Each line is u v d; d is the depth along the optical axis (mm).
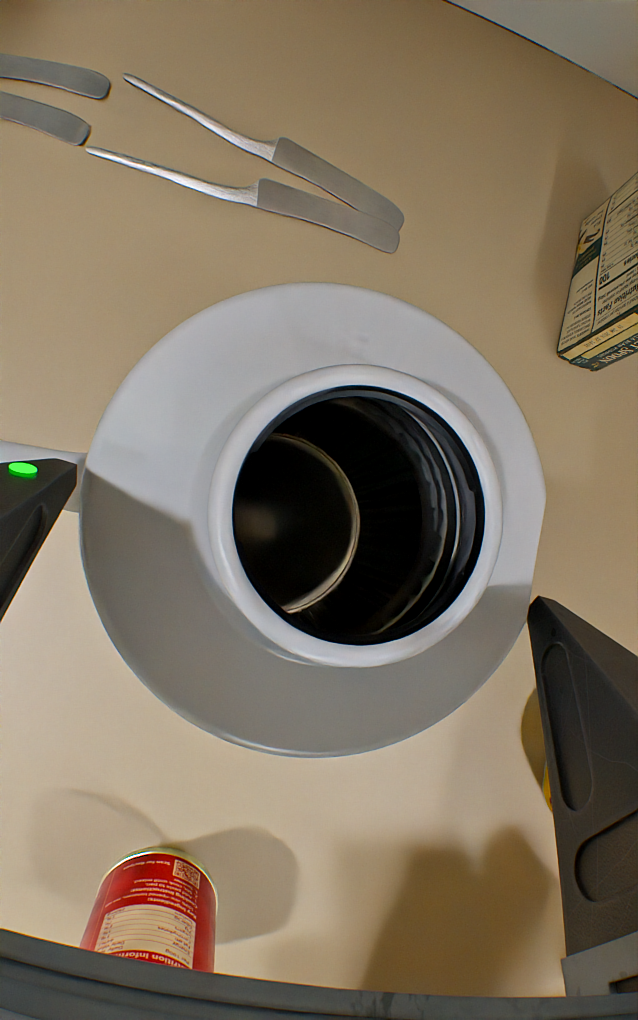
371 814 335
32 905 295
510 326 361
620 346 323
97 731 306
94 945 231
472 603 80
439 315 352
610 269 318
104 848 304
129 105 317
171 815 312
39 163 306
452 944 343
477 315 357
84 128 309
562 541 364
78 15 311
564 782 88
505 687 354
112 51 316
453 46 360
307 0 341
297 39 339
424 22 357
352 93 345
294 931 324
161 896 266
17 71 300
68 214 310
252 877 320
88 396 310
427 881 341
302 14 340
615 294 309
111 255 314
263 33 335
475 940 346
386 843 336
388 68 350
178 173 317
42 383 305
